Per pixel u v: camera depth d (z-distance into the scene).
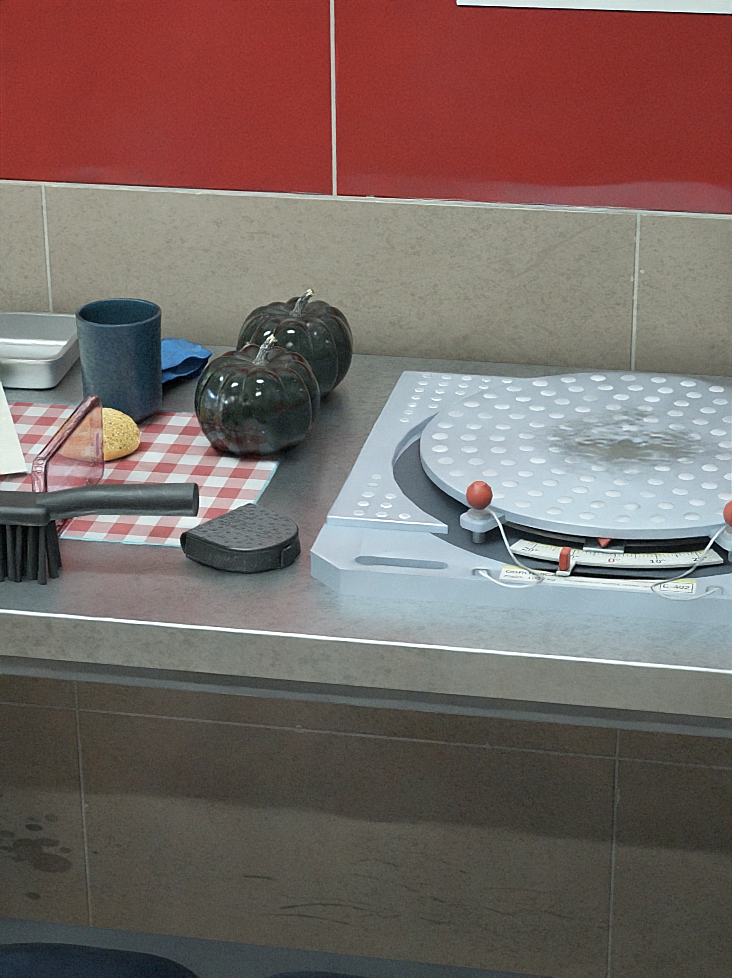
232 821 2.596
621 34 2.169
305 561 1.882
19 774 2.627
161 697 2.551
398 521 1.880
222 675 1.836
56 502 1.829
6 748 2.617
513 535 1.871
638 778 2.474
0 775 2.633
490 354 2.319
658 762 2.462
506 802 2.517
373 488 1.942
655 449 1.961
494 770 2.505
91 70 2.284
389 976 2.532
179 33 2.252
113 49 2.271
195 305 2.360
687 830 2.487
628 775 2.475
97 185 2.330
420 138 2.246
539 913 2.564
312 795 2.562
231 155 2.290
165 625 1.780
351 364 2.304
